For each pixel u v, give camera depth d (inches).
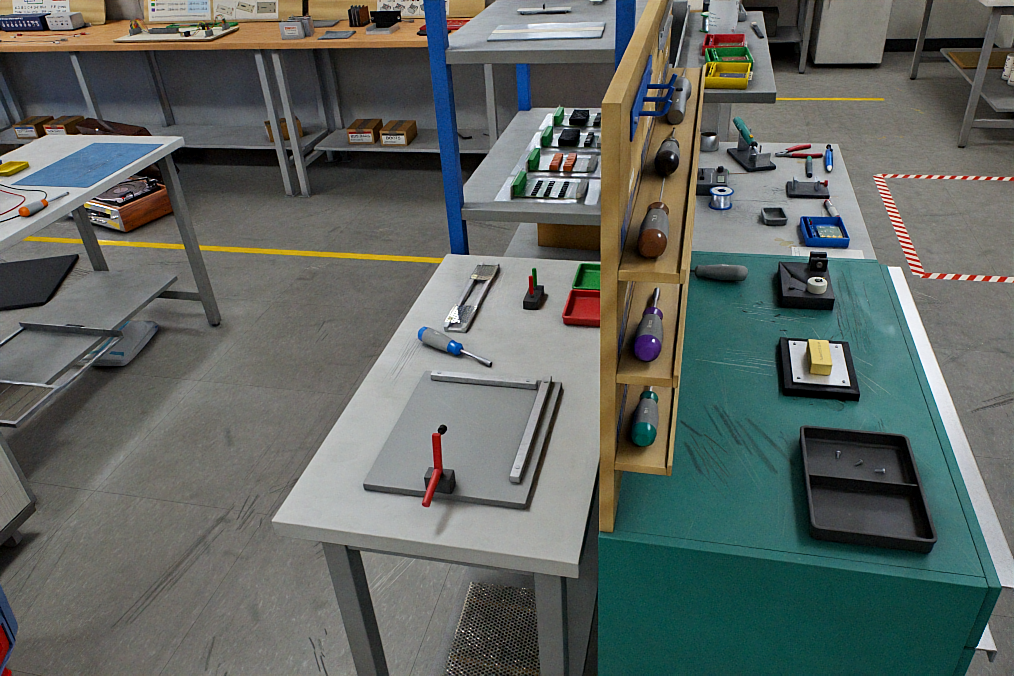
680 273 30.80
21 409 96.26
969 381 105.53
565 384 53.82
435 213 164.83
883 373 49.37
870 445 43.60
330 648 76.33
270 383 115.39
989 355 110.23
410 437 49.28
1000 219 146.07
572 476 46.06
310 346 123.37
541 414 50.42
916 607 37.01
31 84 208.78
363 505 45.09
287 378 116.22
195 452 102.97
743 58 65.99
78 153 110.86
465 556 42.28
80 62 172.82
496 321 61.43
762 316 55.93
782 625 39.79
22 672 76.19
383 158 196.12
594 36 63.34
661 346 35.78
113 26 184.70
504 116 183.44
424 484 45.57
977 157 172.47
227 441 104.50
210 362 121.24
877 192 159.91
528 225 99.97
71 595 83.92
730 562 38.22
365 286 139.20
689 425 46.26
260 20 177.32
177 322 132.45
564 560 40.76
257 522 91.42
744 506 40.51
